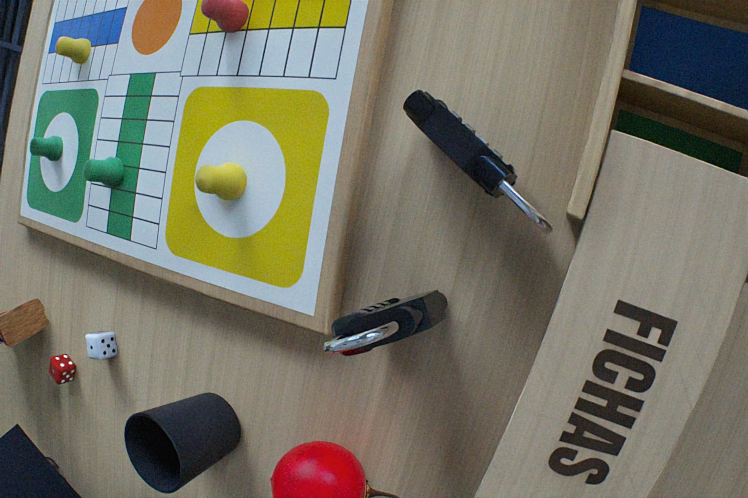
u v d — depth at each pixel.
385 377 0.256
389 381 0.255
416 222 0.245
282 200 0.262
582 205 0.166
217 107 0.278
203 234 0.285
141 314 0.330
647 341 0.162
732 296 0.148
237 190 0.266
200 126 0.283
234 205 0.275
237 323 0.294
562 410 0.176
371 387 0.260
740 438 0.183
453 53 0.233
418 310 0.200
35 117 0.370
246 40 0.268
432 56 0.237
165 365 0.323
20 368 0.424
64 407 0.389
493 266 0.231
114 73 0.319
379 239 0.254
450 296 0.240
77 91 0.340
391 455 0.257
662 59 0.187
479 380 0.236
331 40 0.246
